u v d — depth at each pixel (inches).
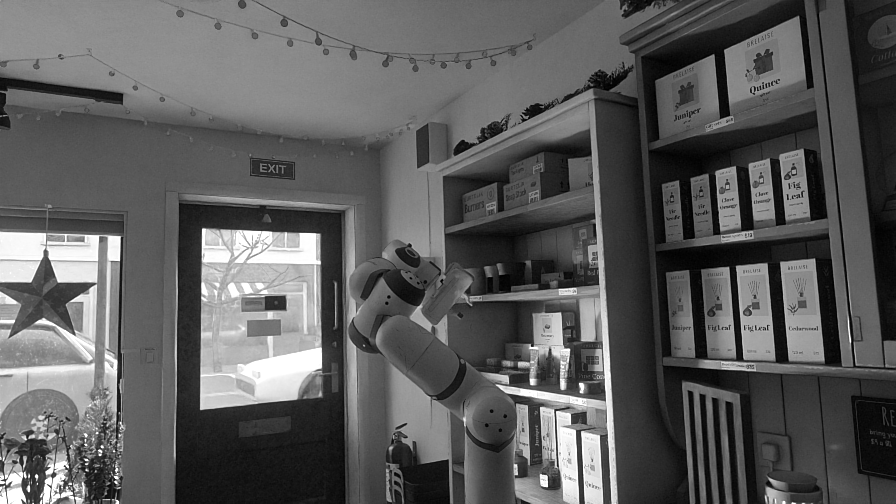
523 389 69.99
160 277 118.00
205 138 125.29
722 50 59.79
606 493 60.91
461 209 89.79
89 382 253.41
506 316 91.97
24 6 74.87
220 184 125.30
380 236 143.90
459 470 82.48
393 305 51.27
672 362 56.40
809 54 47.36
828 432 51.71
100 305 233.61
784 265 47.95
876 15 44.05
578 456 64.22
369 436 137.00
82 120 113.79
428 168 117.07
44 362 248.27
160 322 117.13
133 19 79.36
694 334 55.02
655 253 58.63
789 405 54.84
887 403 47.45
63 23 79.58
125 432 111.97
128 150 117.42
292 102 112.37
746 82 51.35
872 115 48.16
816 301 45.64
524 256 91.53
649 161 59.63
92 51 88.18
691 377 59.44
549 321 81.21
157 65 93.95
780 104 47.77
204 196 124.82
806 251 53.88
